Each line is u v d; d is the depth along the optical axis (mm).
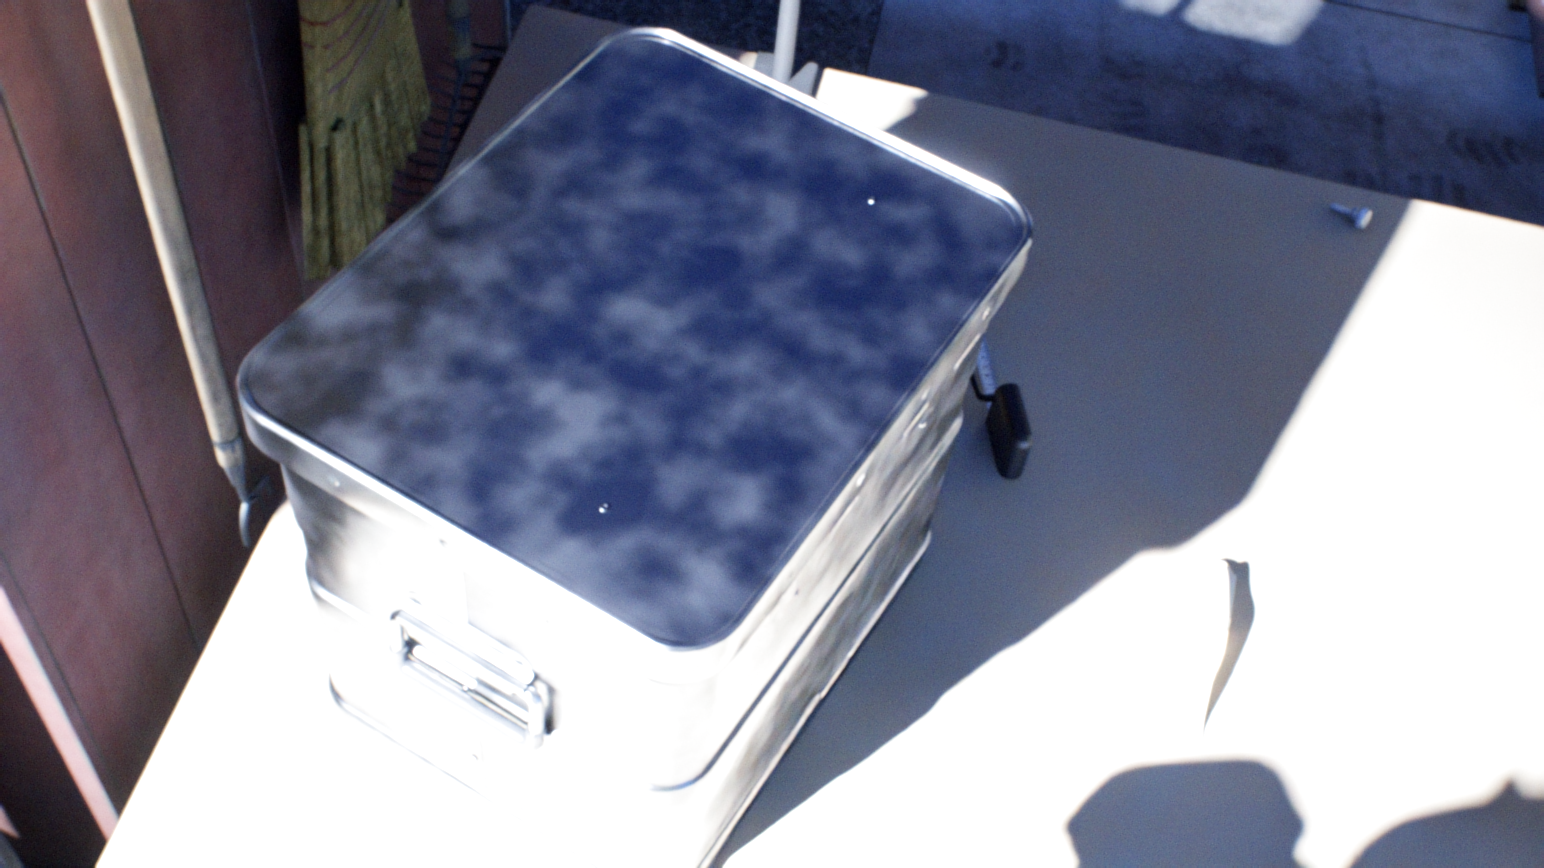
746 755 1083
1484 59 3020
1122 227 1554
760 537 889
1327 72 2952
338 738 1172
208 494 1792
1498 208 2789
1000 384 1427
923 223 1039
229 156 1662
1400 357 1494
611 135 1056
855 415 944
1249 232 1568
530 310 965
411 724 1121
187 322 1489
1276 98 2895
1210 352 1474
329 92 1670
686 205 1027
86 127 1364
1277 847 1199
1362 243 1575
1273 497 1386
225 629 1213
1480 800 1238
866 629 1243
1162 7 3011
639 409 931
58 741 1598
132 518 1611
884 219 1038
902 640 1267
